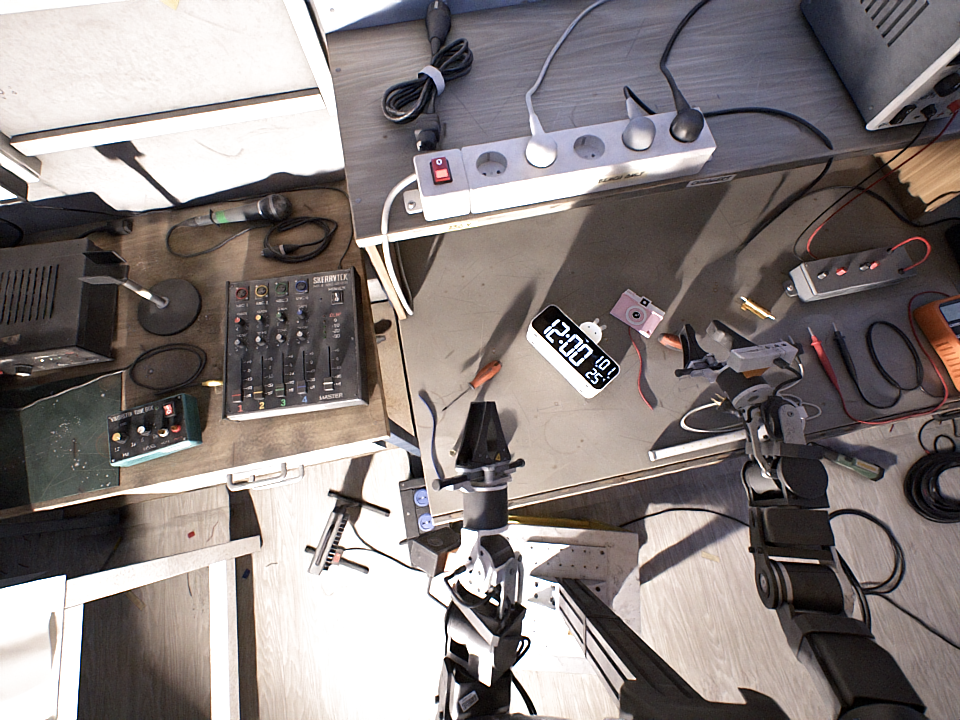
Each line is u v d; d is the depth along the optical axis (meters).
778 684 1.349
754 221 0.893
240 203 0.902
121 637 1.382
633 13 0.646
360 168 0.567
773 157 0.573
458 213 0.541
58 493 0.736
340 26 0.627
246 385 0.743
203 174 0.837
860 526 1.480
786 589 0.495
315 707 1.330
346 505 1.337
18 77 0.610
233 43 0.626
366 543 1.462
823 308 0.838
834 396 0.789
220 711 1.137
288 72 0.683
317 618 1.398
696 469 1.532
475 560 0.474
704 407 0.780
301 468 0.915
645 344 0.817
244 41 0.627
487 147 0.522
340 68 0.615
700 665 1.363
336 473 1.526
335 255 0.869
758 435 0.586
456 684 0.465
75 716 0.744
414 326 0.826
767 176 0.924
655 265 0.864
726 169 0.568
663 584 1.428
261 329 0.772
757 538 0.543
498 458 0.516
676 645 1.379
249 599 1.413
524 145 0.523
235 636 1.221
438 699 0.503
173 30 0.595
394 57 0.621
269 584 1.426
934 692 1.344
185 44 0.615
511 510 1.492
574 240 0.879
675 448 0.752
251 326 0.774
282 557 1.449
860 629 0.444
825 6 0.602
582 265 0.863
